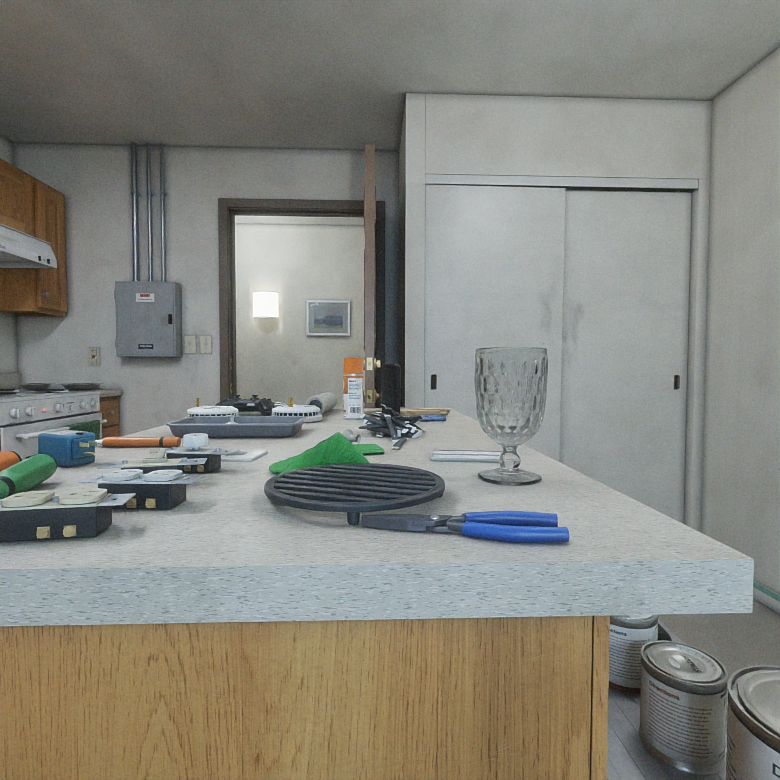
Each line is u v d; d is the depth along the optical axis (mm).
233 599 322
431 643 349
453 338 2518
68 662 339
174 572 320
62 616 318
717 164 2474
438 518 392
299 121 2740
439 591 327
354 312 4746
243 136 2919
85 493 388
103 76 2323
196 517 426
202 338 3100
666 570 333
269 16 1925
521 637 351
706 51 2129
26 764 340
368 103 2553
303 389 4753
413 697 350
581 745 356
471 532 373
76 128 2827
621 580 332
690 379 2596
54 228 2918
